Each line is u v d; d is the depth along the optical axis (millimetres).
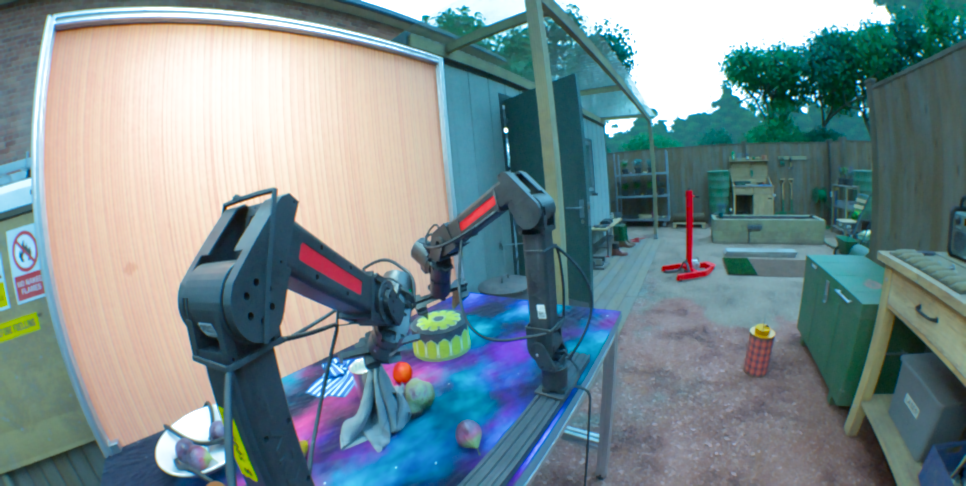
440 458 507
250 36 657
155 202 491
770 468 846
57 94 210
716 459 1032
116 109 369
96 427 278
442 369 824
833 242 3407
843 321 959
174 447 386
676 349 2017
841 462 639
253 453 153
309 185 877
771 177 5400
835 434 784
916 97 558
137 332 438
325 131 912
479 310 1229
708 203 6501
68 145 265
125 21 328
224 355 159
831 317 1107
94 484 404
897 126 797
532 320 625
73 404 419
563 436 1222
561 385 621
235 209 222
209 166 613
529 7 1382
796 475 738
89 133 313
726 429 1176
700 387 1551
